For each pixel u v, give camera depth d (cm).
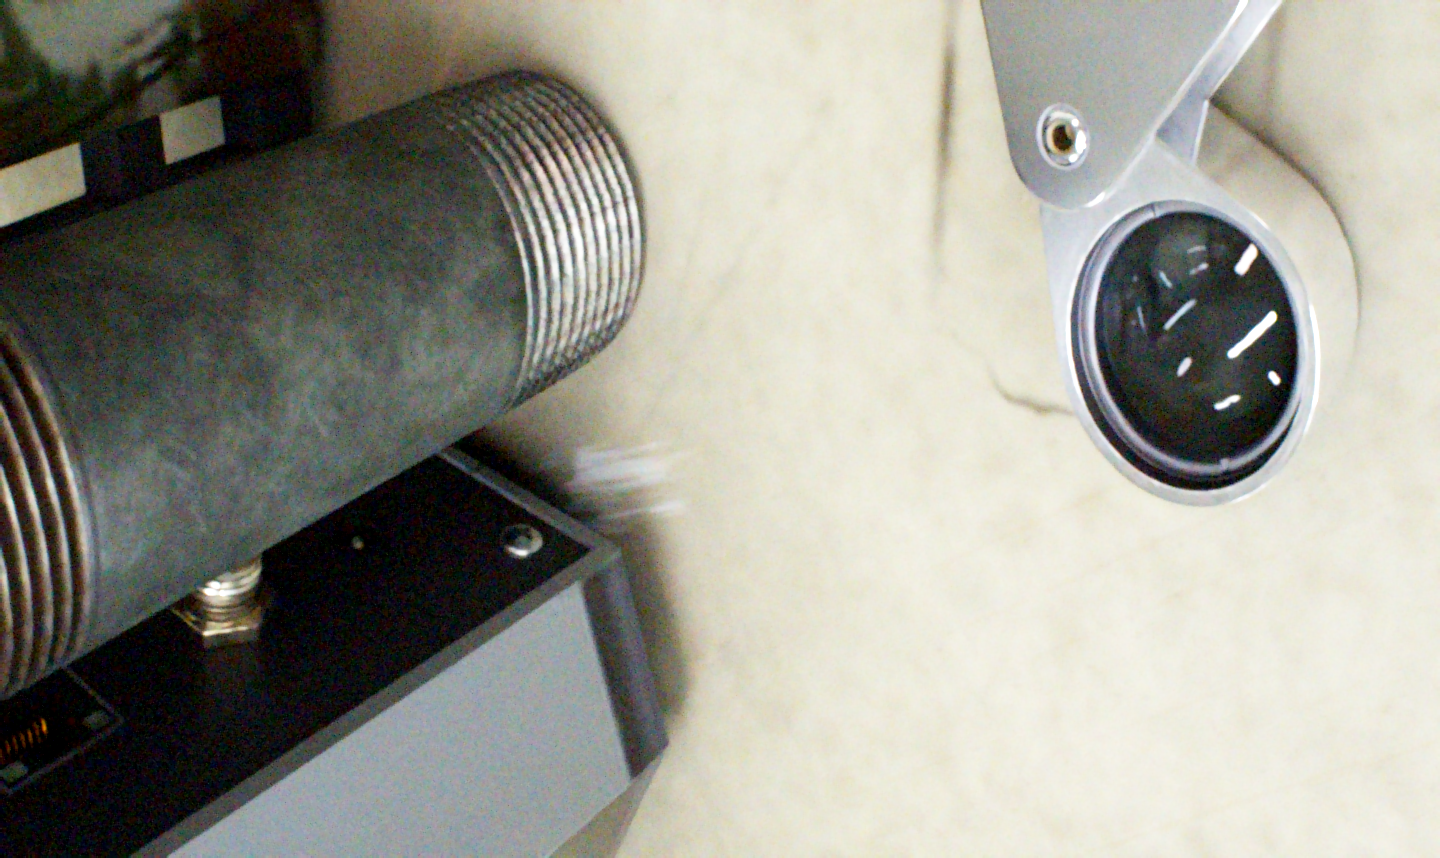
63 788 15.9
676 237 20.2
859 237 18.7
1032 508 18.4
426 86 21.9
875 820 20.9
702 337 20.4
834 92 18.4
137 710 17.0
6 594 13.5
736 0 18.8
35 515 13.6
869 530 19.7
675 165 19.9
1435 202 14.8
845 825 21.2
